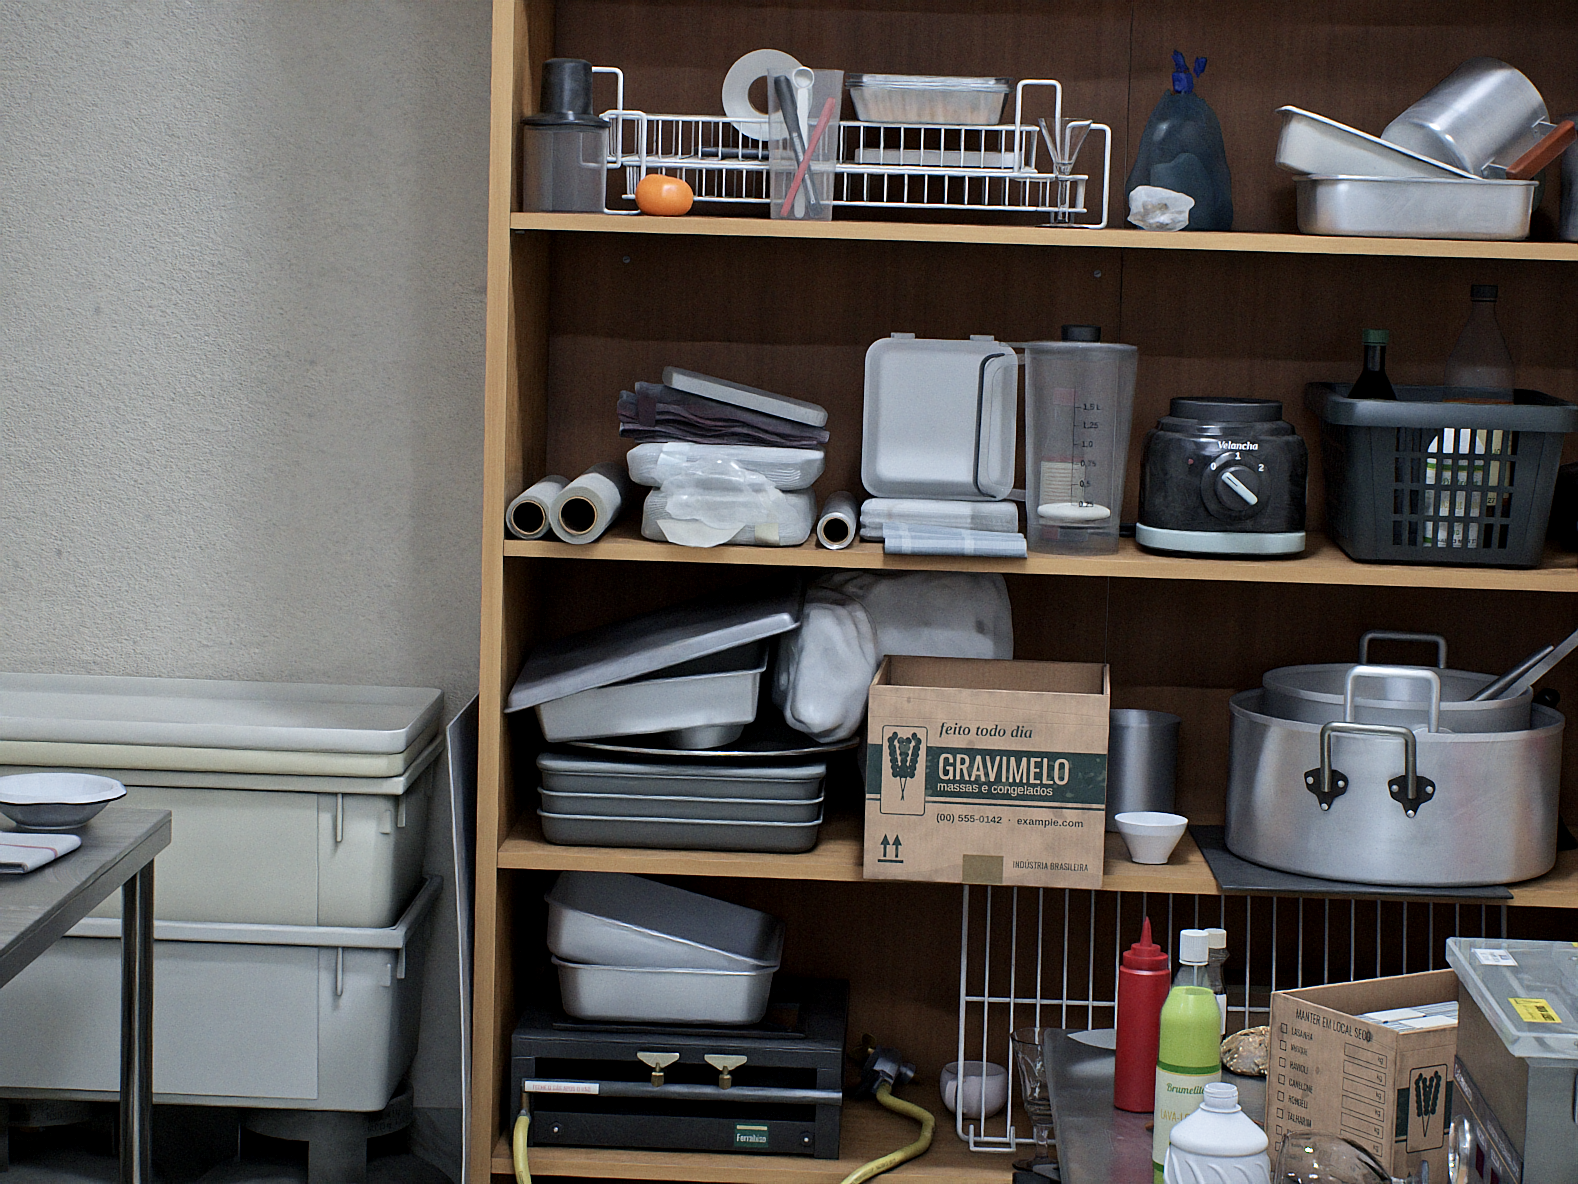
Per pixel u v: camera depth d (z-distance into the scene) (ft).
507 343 13.260
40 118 14.782
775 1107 14.345
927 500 13.800
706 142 14.625
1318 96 14.496
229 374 14.876
